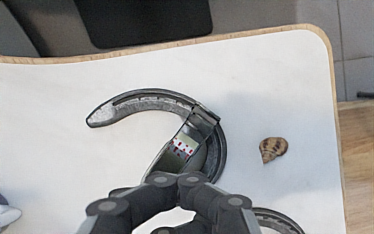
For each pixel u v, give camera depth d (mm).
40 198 281
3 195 273
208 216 140
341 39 1019
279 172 324
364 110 629
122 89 269
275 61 291
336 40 1015
